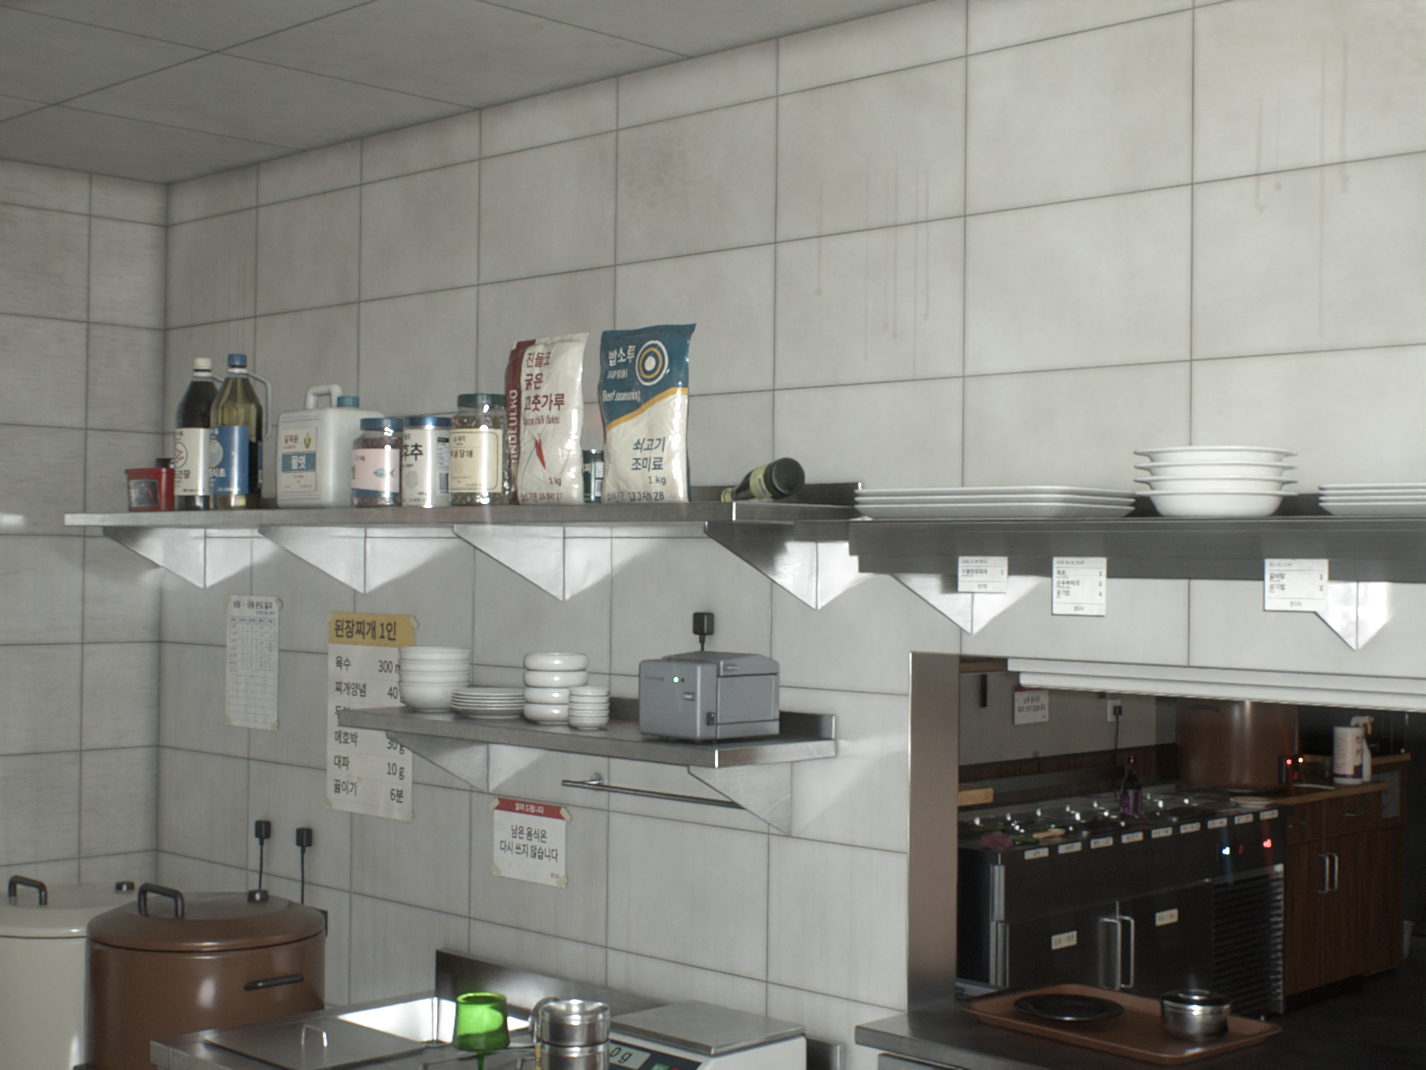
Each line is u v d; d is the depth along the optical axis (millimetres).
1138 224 2851
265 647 4418
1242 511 2513
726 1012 3280
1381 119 2593
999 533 2612
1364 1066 2809
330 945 4226
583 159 3701
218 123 4071
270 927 3766
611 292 3639
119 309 4672
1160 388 2821
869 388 3201
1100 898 6302
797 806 3294
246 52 3493
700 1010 3292
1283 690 2724
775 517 3056
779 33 3328
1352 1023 7419
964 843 6086
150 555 4507
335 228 4262
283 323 4396
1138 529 2463
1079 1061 2822
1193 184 2789
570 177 3726
